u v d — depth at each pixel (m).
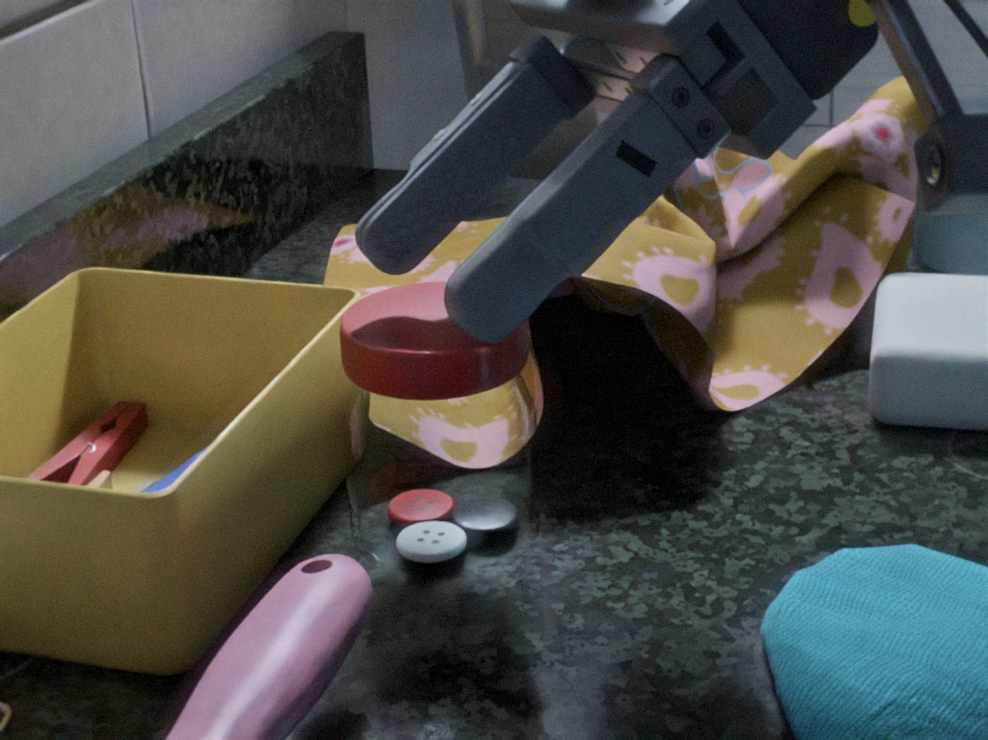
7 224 0.639
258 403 0.518
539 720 0.470
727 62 0.449
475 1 0.963
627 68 0.486
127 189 0.681
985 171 0.499
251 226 0.784
